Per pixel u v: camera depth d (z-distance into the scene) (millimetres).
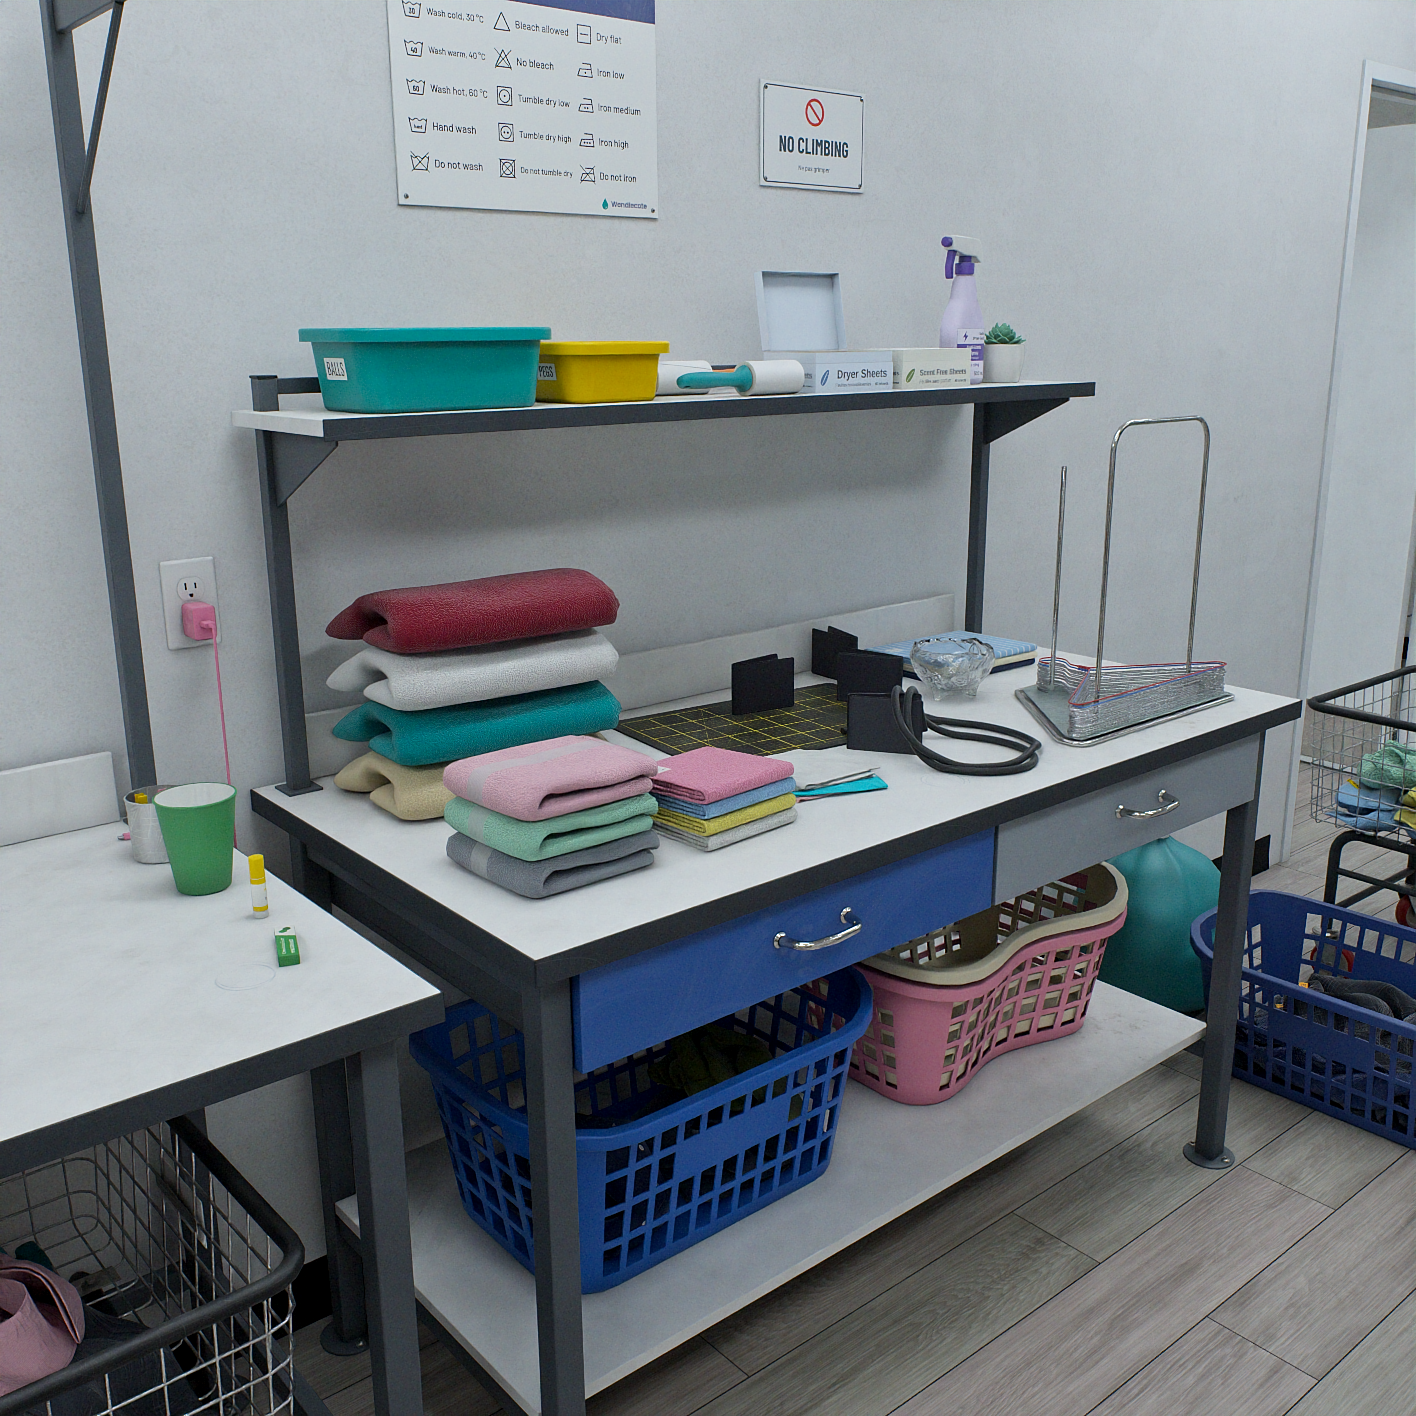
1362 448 4444
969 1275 2215
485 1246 1907
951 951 2668
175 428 1737
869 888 1719
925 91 2455
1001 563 2849
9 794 1669
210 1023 1245
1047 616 2986
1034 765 1945
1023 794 1842
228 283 1745
